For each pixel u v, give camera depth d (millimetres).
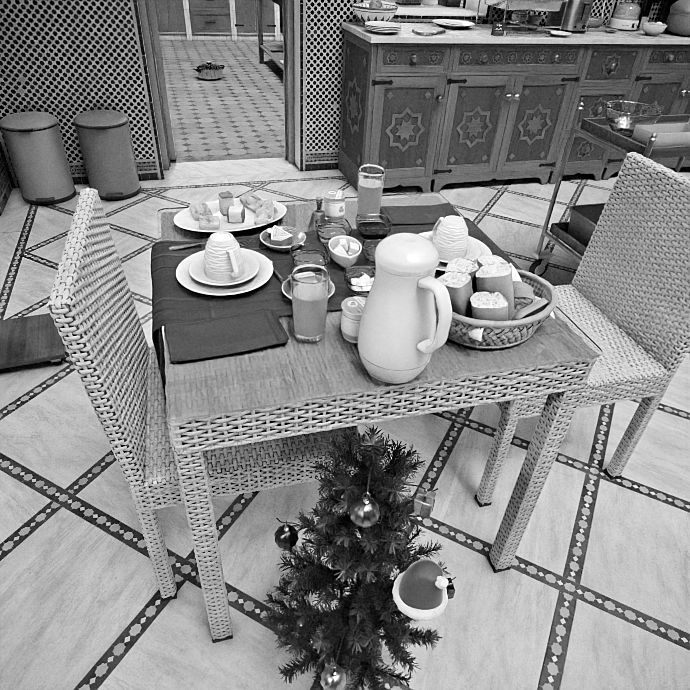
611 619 1387
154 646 1282
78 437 1779
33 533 1498
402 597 824
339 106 3611
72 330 857
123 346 1144
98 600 1361
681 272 1428
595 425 1942
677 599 1439
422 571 800
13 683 1206
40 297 2408
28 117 2951
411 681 1250
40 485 1624
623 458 1690
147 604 1359
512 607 1400
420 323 854
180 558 1461
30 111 3117
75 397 1924
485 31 3285
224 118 4715
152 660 1258
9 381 1972
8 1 2805
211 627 1251
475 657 1298
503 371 991
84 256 984
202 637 1303
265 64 6590
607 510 1654
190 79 5789
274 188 3529
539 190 3735
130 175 3240
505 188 3732
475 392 1001
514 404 1388
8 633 1289
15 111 3096
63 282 878
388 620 881
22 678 1215
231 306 1090
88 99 3166
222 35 7711
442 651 1305
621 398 1497
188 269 1171
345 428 1254
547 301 1024
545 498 1678
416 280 812
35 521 1528
